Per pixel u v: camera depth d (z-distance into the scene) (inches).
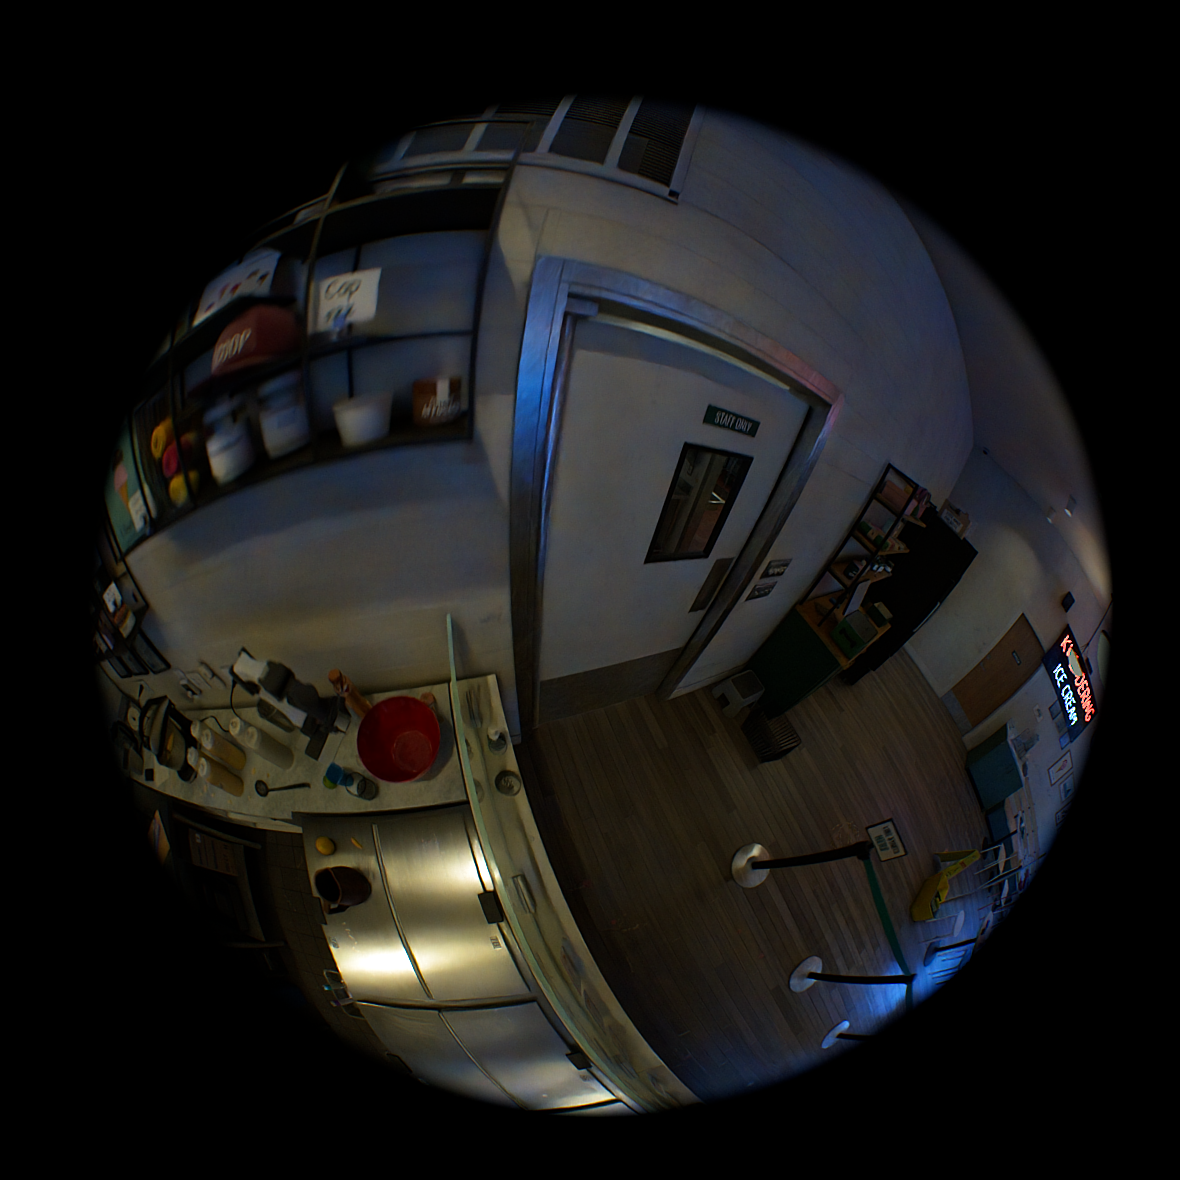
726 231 10.86
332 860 18.63
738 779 71.32
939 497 80.87
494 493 24.88
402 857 22.99
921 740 84.70
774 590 62.04
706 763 74.01
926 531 62.89
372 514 20.98
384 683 36.55
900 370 25.18
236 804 14.79
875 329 19.14
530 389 19.15
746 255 12.89
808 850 55.37
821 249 10.78
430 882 21.95
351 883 15.66
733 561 52.20
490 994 12.60
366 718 28.84
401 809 27.57
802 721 87.65
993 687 69.05
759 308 17.60
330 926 11.49
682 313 17.23
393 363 13.62
